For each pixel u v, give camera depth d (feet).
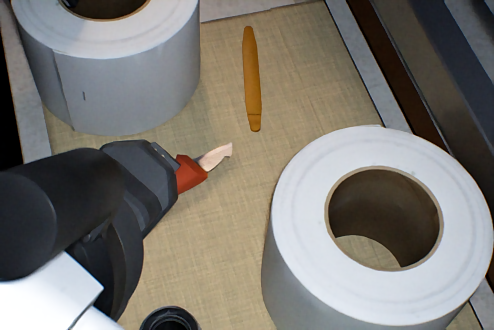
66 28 1.879
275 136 2.173
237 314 1.871
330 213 1.799
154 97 2.037
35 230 0.756
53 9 1.911
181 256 1.946
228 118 2.197
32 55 1.963
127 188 1.327
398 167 1.715
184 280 1.911
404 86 2.309
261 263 1.952
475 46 2.425
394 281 1.560
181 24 1.914
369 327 1.538
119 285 1.086
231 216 2.020
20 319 0.805
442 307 1.538
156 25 1.903
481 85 1.897
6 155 5.376
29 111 2.163
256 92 2.239
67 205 0.797
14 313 0.806
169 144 2.132
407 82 2.318
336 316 1.549
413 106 2.269
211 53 2.325
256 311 1.879
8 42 2.297
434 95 2.013
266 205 2.046
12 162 5.348
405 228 1.849
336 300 1.531
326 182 1.680
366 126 1.780
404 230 1.858
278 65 2.320
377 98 2.280
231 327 1.852
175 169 1.483
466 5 2.524
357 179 1.734
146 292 1.885
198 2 1.980
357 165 1.711
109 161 1.032
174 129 2.162
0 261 0.762
